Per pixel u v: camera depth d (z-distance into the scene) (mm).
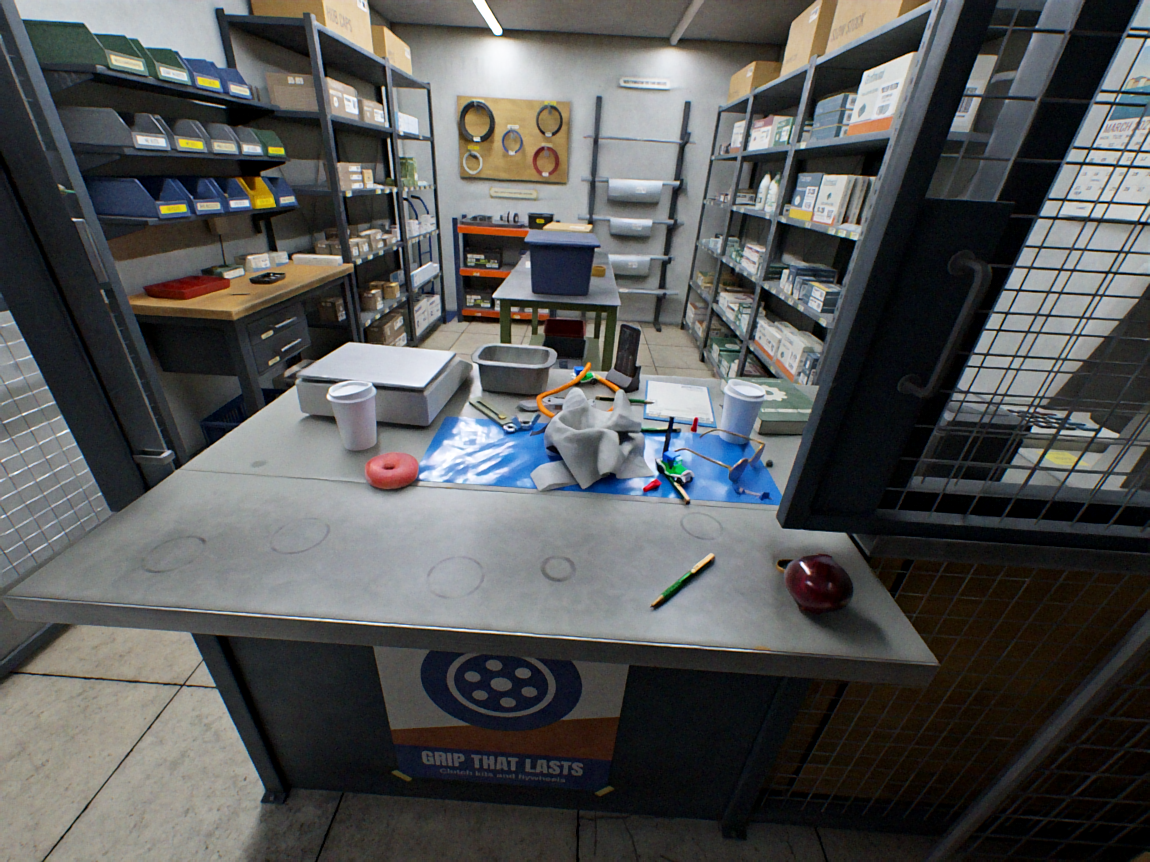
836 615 593
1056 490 703
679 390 1189
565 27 3958
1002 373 1759
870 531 676
